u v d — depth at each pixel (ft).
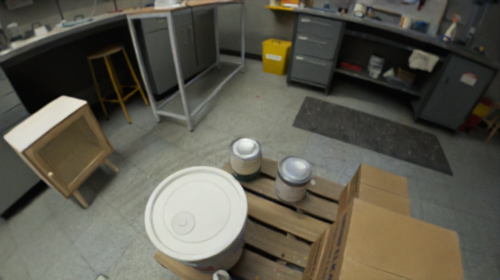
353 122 5.507
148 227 1.433
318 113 5.764
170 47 5.405
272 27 8.007
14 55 1.888
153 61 5.000
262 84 7.185
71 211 2.737
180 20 5.355
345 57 7.440
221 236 1.500
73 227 2.515
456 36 4.958
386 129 5.325
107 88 5.459
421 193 3.548
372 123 5.522
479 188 3.527
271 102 6.185
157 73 5.287
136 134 4.632
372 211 1.475
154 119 5.180
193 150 4.343
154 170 3.791
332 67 6.009
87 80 4.604
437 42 4.045
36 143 1.831
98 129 2.924
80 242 2.352
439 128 5.630
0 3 1.975
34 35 2.505
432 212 3.153
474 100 4.295
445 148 4.781
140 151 4.178
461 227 2.795
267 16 7.792
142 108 5.595
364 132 5.145
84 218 2.699
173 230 1.480
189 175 1.981
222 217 1.641
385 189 2.211
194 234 1.488
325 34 5.484
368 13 5.840
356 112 5.957
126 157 3.988
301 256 2.335
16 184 2.283
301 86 7.249
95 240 2.448
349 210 1.560
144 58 4.952
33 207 2.565
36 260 1.873
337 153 4.503
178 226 1.518
